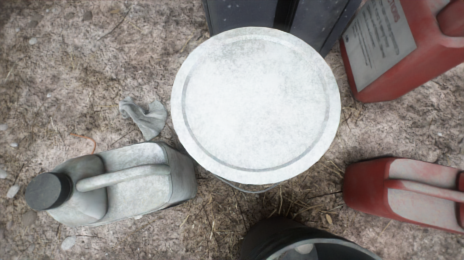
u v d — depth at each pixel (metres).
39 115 0.747
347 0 0.520
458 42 0.432
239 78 0.362
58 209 0.348
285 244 0.321
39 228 0.655
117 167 0.435
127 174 0.361
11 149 0.718
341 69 0.778
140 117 0.727
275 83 0.359
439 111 0.733
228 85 0.359
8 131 0.734
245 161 0.327
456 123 0.722
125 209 0.414
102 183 0.360
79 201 0.359
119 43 0.817
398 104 0.741
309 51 0.368
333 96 0.346
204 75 0.364
